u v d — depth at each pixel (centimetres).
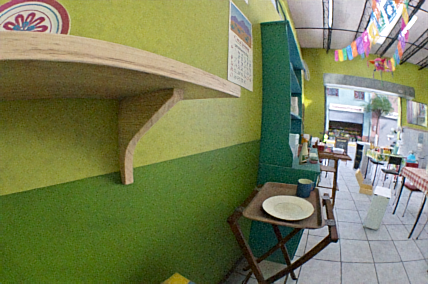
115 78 14.5
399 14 123.2
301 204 67.4
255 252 124.0
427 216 83.0
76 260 20.4
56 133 19.8
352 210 179.3
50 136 18.7
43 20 10.2
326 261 101.4
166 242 46.9
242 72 81.1
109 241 29.5
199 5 46.9
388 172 199.9
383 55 338.1
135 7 27.7
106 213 29.8
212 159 66.0
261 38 104.6
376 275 59.1
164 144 44.7
